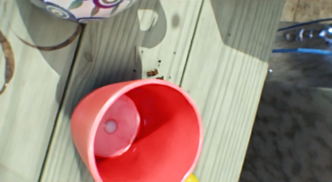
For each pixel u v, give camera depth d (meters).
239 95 0.509
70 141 0.395
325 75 0.557
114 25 0.407
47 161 0.386
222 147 0.503
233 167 0.517
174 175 0.359
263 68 0.527
